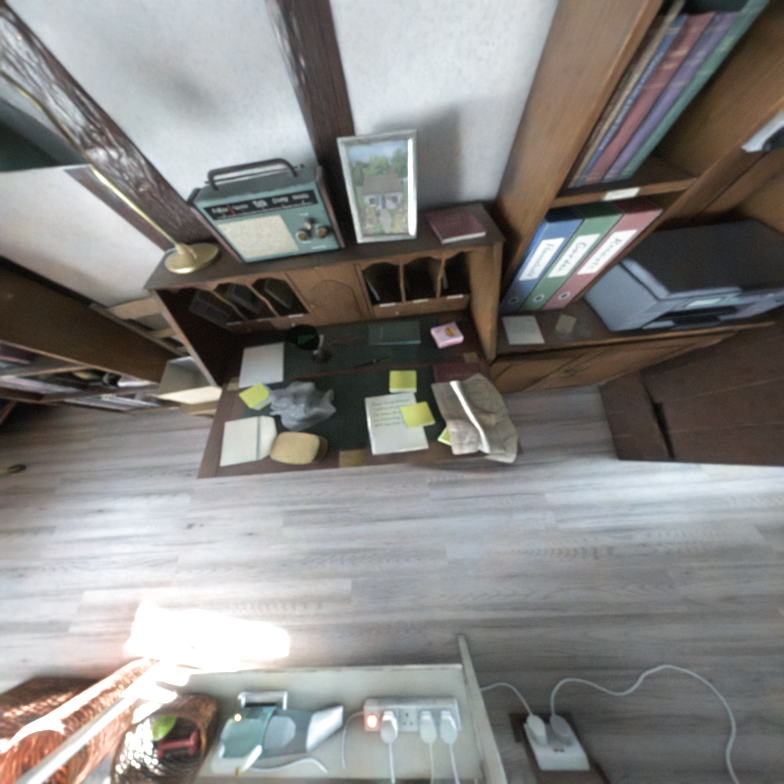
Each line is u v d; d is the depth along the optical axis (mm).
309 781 787
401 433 610
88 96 399
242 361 793
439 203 619
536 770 674
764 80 340
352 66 392
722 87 379
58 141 336
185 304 668
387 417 636
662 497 1075
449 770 680
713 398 815
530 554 1023
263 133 463
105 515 1297
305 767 709
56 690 917
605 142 386
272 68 388
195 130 451
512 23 364
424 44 376
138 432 1544
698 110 410
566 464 1185
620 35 272
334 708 741
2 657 1035
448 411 606
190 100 414
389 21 354
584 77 322
